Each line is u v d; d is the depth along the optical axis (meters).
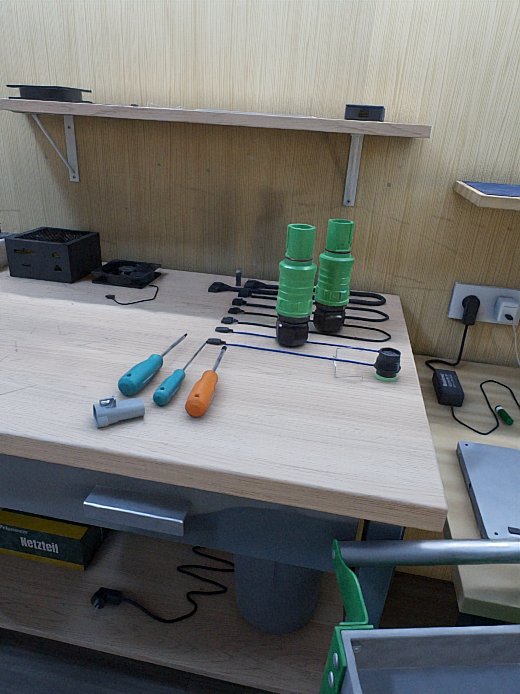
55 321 0.875
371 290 1.152
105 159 1.144
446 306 1.134
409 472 0.548
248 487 0.536
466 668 0.459
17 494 0.662
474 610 0.573
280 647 1.071
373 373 0.763
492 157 0.993
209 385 0.648
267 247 1.157
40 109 0.907
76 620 1.100
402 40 0.942
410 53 0.948
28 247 1.052
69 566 1.220
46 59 1.079
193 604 1.153
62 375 0.700
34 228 1.251
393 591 1.424
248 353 0.802
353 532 0.579
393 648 0.438
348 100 1.000
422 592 1.427
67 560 1.212
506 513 0.668
